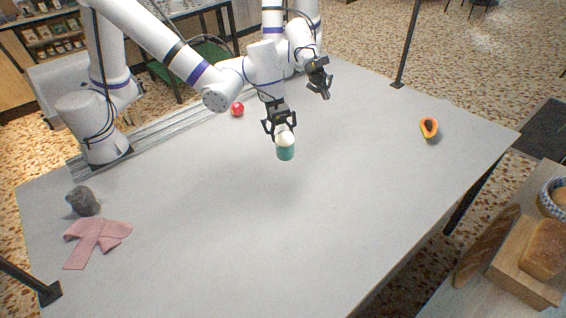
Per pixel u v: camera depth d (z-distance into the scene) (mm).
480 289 1179
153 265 997
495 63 3484
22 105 3180
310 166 1281
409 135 1385
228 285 933
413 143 1345
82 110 1156
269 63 987
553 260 1036
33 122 3190
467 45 3852
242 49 4187
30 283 874
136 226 1113
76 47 3274
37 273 1003
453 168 1223
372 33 4305
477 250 1247
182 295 920
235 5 4136
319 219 1086
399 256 967
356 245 1004
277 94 1030
